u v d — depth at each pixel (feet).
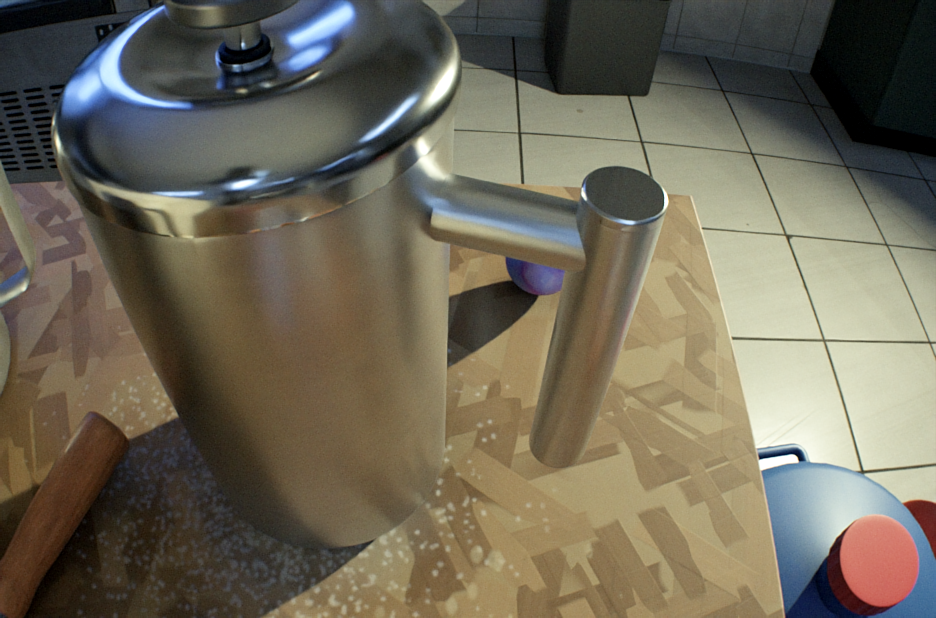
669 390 1.057
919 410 3.829
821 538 1.841
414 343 0.625
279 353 0.524
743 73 6.377
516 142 5.333
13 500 0.856
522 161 5.187
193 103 0.415
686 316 1.155
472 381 1.055
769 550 0.880
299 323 0.506
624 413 1.027
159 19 0.504
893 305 4.423
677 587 0.848
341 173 0.422
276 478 0.682
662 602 0.834
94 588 0.790
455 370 1.066
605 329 0.576
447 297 0.692
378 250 0.500
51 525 0.760
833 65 6.023
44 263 1.173
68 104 0.439
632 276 0.531
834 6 5.845
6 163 4.654
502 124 5.483
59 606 0.762
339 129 0.420
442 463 0.963
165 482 0.910
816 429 3.742
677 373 1.078
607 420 1.018
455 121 5.483
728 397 1.051
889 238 4.901
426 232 0.546
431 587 0.843
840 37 5.811
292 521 0.771
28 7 3.441
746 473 0.962
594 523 0.910
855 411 3.826
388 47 0.467
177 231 0.413
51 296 1.120
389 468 0.740
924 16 4.461
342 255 0.477
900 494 3.438
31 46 3.700
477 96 5.739
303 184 0.412
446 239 0.556
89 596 0.781
